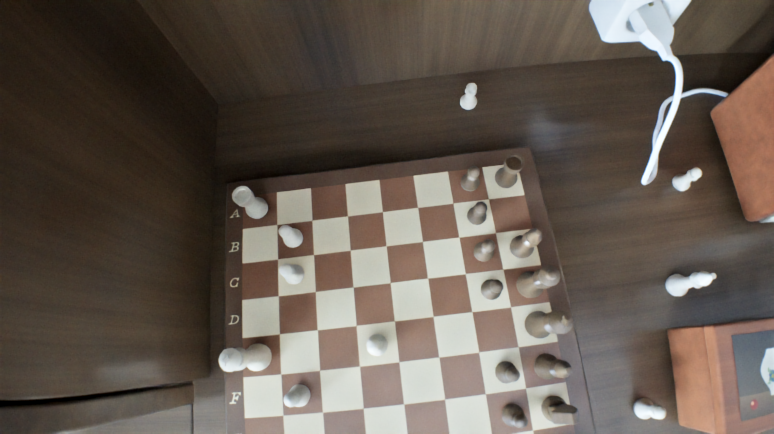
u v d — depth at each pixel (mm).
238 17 322
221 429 324
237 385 321
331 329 333
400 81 431
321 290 344
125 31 270
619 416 312
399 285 342
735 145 352
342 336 330
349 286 344
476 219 350
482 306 333
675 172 381
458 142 403
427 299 337
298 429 308
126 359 235
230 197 377
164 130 317
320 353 327
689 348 294
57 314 187
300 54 375
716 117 375
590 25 375
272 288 346
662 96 411
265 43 355
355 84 430
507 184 360
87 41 229
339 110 423
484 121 410
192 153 361
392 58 396
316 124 418
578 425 298
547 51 409
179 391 294
